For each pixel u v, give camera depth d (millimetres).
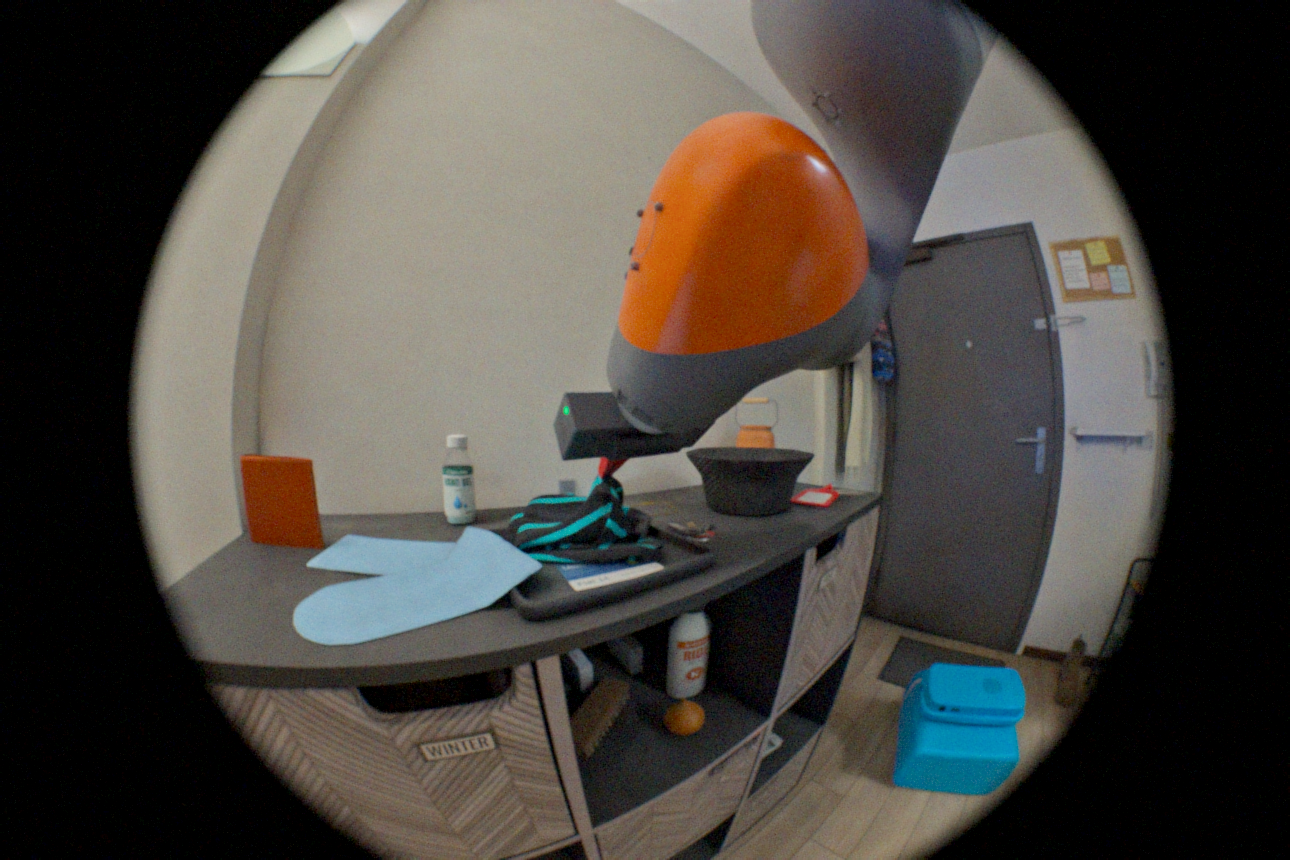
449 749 125
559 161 522
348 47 176
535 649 169
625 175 612
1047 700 392
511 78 435
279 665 75
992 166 804
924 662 937
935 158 103
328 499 327
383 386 382
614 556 284
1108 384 534
